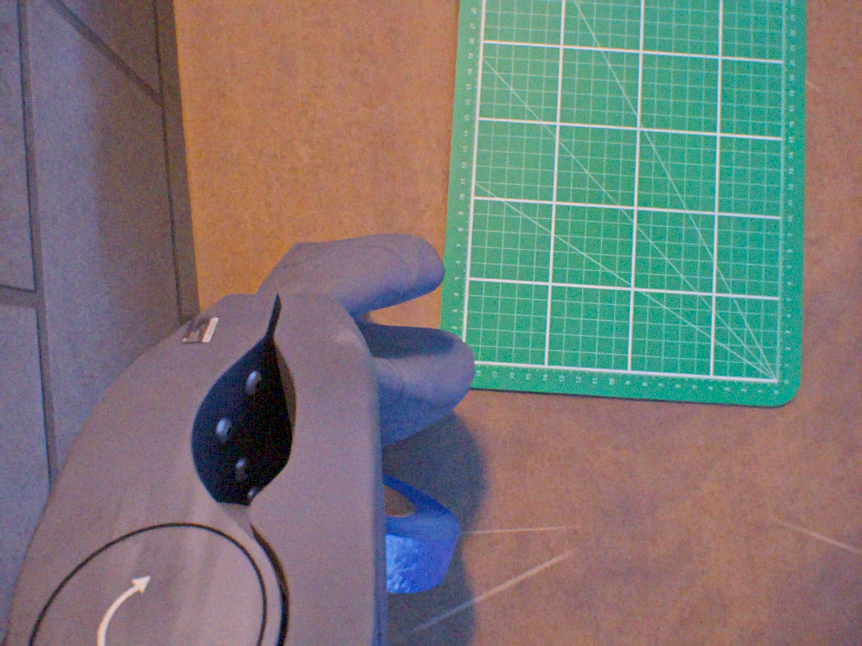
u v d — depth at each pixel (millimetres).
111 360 444
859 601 376
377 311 390
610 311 387
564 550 379
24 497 334
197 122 399
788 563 378
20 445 336
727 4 401
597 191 392
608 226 391
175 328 563
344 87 400
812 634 375
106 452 128
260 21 403
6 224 347
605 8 401
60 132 412
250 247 393
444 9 404
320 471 126
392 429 282
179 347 157
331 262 259
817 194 395
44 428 359
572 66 398
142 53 559
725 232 390
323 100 400
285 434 190
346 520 118
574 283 388
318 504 120
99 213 451
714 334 386
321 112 399
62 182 408
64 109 420
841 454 383
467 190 392
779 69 398
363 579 110
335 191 395
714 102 396
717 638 375
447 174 396
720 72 398
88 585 107
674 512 381
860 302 390
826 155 396
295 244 387
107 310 447
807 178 395
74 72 438
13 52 370
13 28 372
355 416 137
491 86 397
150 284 523
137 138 529
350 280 231
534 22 400
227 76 401
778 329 386
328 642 102
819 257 392
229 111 399
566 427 384
